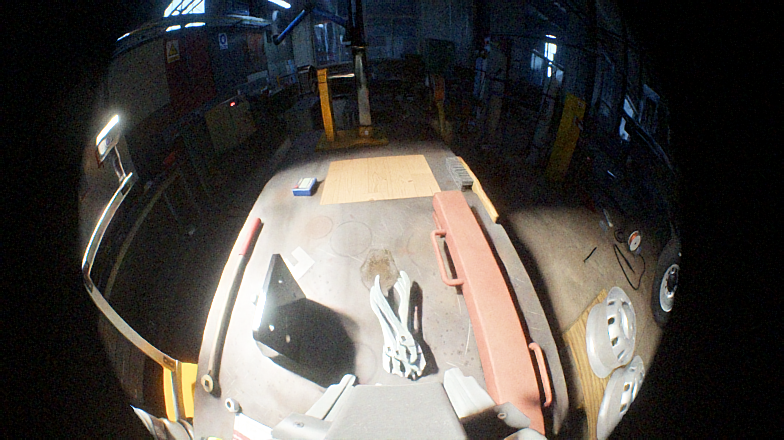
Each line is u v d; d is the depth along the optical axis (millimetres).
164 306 709
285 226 501
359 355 277
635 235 779
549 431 92
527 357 193
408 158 739
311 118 1382
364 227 491
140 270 671
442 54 4778
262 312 195
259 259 419
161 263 935
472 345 272
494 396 174
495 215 457
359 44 552
